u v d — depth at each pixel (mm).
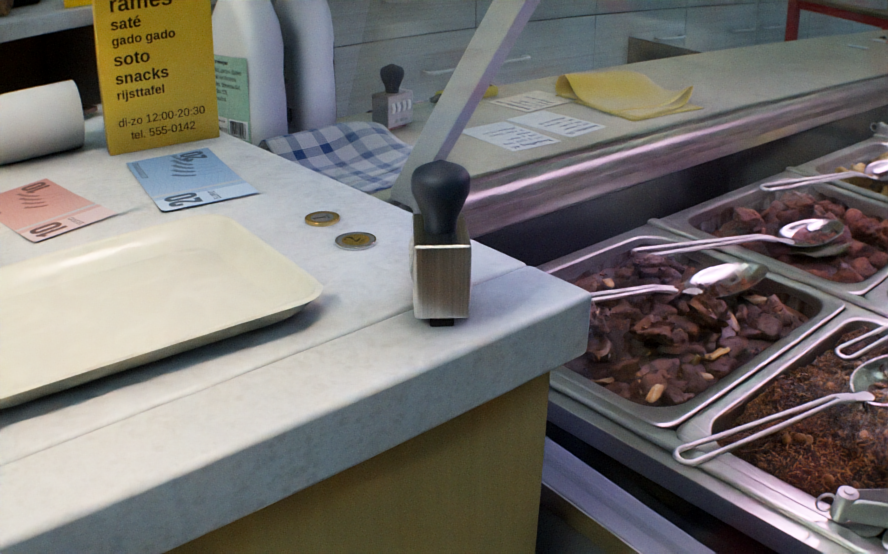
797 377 694
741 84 1353
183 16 690
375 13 2254
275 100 920
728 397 672
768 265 894
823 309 809
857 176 1204
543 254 954
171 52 698
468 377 432
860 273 934
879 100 1468
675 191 1090
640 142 1024
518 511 559
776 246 971
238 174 657
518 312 456
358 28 2237
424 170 418
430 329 439
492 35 662
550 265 895
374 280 489
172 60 701
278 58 906
